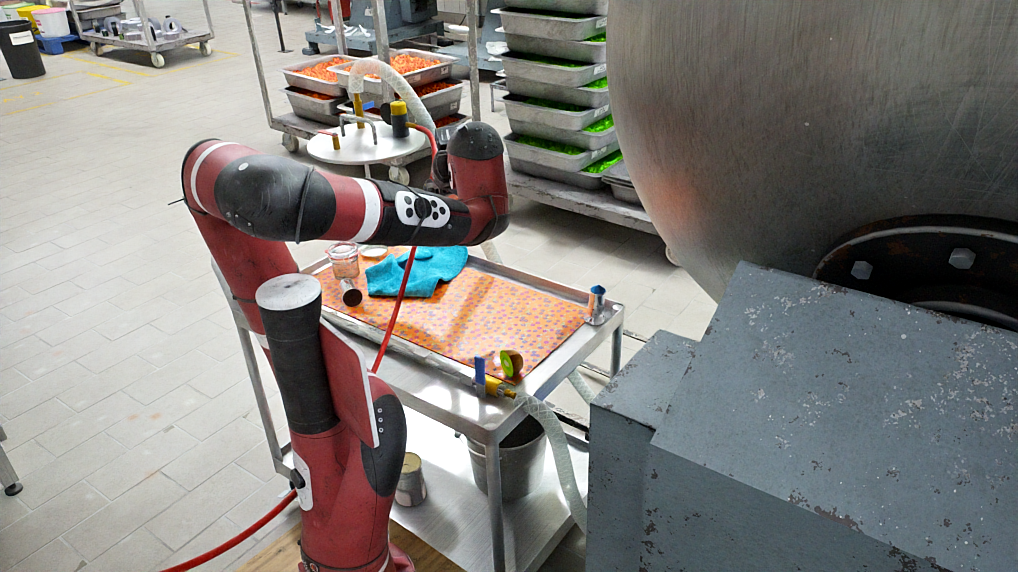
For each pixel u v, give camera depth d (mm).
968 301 796
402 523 1706
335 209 927
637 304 2798
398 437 1097
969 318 799
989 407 656
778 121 806
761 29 763
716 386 745
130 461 2131
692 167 965
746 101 822
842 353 725
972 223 744
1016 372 666
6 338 2706
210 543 1867
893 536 621
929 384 683
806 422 697
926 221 774
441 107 3851
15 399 2394
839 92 734
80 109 5236
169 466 2109
